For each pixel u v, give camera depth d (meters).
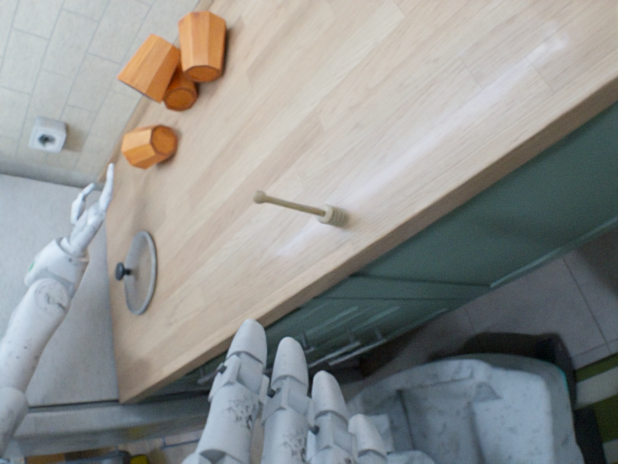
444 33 0.335
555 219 0.638
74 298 0.869
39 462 3.131
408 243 0.534
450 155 0.321
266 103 0.525
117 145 0.956
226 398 0.109
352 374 1.362
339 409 0.143
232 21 0.633
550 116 0.263
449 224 0.514
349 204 0.396
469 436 0.839
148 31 0.723
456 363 0.869
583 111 0.260
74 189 1.008
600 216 0.716
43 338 0.641
